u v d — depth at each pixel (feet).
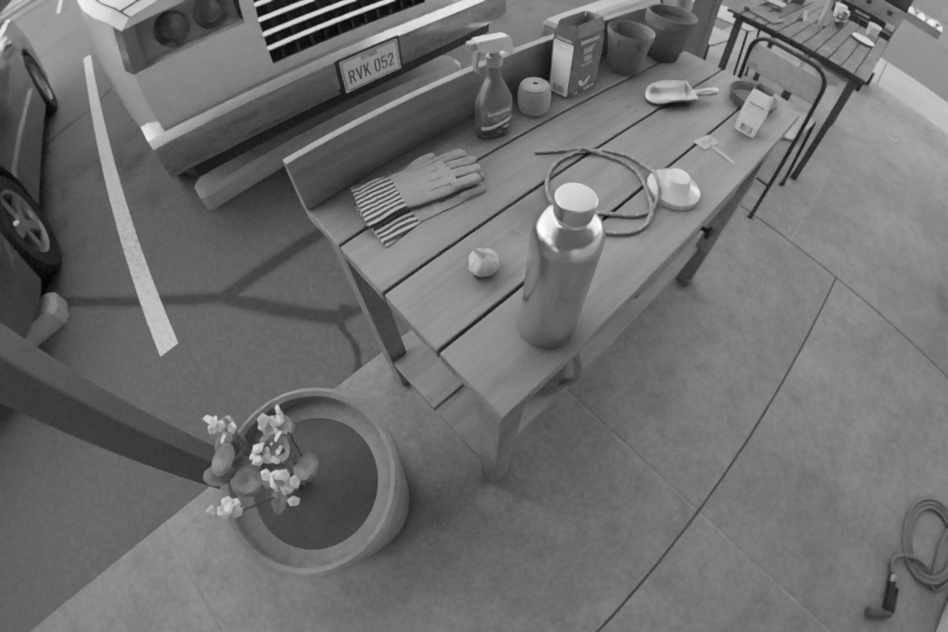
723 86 3.430
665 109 3.150
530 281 1.684
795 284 5.637
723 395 4.769
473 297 2.192
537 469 4.392
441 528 4.074
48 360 1.891
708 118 3.110
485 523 4.100
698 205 2.555
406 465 4.424
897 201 6.793
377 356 5.115
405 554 3.929
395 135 2.646
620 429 4.602
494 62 2.428
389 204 2.446
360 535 2.910
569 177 2.674
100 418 2.191
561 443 4.538
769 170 7.042
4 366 1.500
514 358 2.010
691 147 2.911
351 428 3.373
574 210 1.334
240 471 2.472
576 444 4.527
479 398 1.963
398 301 2.184
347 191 2.631
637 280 2.242
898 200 6.813
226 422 2.584
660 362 5.027
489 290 2.214
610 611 3.589
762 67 4.786
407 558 3.908
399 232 2.408
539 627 3.537
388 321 3.766
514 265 2.298
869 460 4.183
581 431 4.604
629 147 2.857
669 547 3.904
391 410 4.755
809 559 3.661
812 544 3.745
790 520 3.921
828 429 4.450
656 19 3.260
